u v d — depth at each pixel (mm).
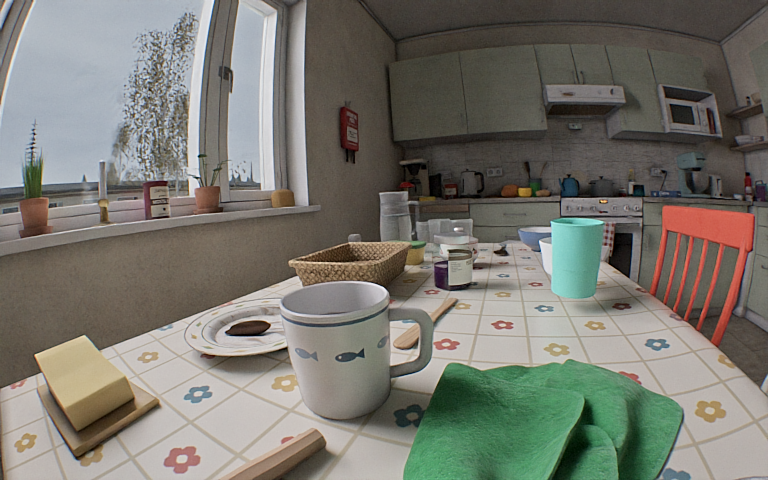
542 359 239
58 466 65
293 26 1215
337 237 1548
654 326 236
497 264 646
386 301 198
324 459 146
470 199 1813
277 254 1122
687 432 92
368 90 1891
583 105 1615
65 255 396
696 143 1462
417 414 189
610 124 1752
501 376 218
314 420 185
